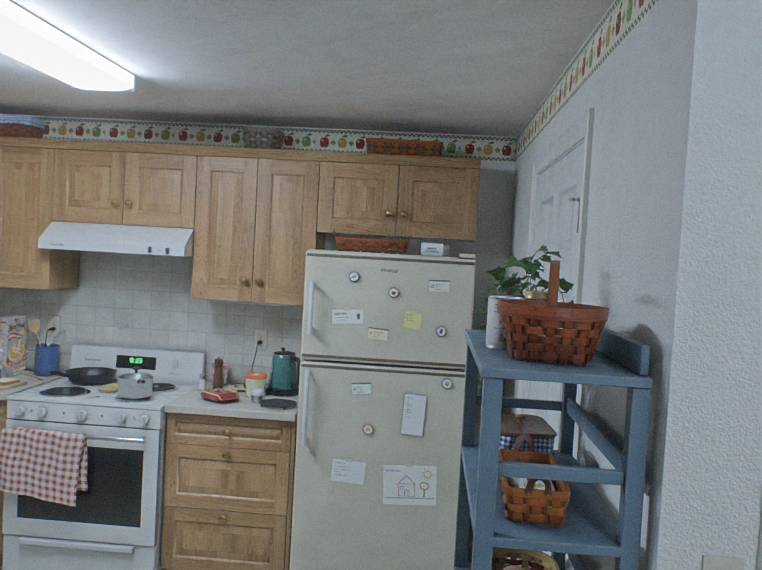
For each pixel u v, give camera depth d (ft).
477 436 12.946
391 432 10.505
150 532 11.144
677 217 4.057
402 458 10.507
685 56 4.082
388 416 10.499
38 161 12.250
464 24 6.717
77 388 11.956
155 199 12.129
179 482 11.350
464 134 12.758
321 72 8.852
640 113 4.933
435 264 10.370
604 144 5.951
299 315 13.070
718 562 4.019
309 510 10.635
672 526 4.047
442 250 10.695
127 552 11.100
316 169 11.910
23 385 11.963
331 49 7.809
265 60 8.429
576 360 4.439
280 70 8.868
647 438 4.171
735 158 3.951
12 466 11.034
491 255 12.811
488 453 4.238
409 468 10.501
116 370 12.852
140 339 13.301
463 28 6.837
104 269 13.302
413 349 10.437
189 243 11.932
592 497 5.086
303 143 12.979
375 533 10.576
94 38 7.900
